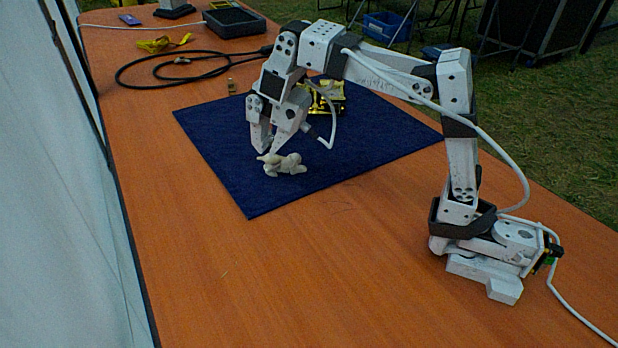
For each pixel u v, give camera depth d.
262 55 0.973
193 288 0.411
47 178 0.294
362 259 0.446
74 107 0.620
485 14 2.971
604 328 0.381
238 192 0.533
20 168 0.238
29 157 0.265
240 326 0.376
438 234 0.400
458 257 0.424
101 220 0.487
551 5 2.530
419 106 2.310
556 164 1.825
